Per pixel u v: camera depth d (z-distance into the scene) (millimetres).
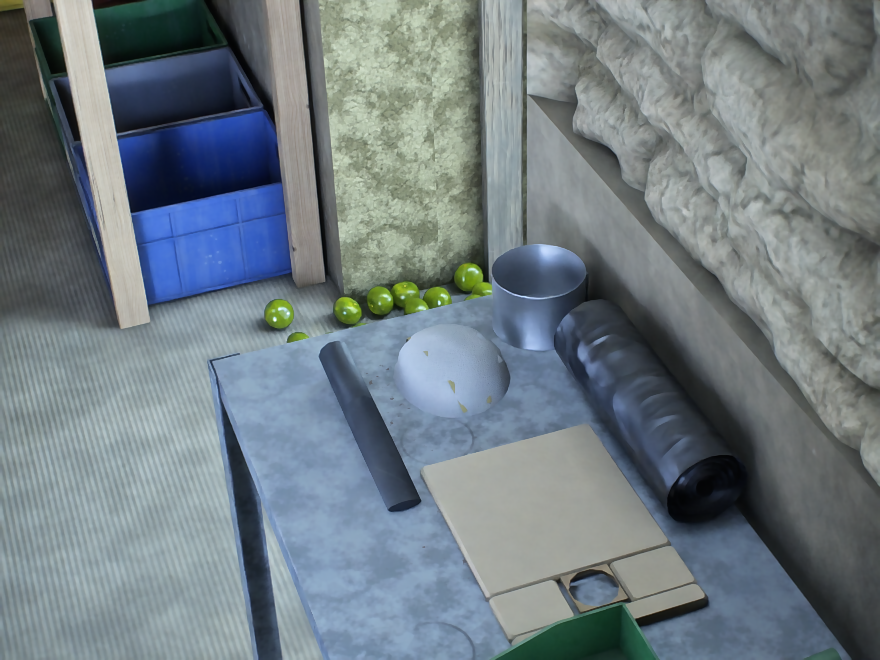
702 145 1421
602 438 1537
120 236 2906
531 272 1712
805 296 1289
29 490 2662
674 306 1529
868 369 1223
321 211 3071
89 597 2457
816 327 1281
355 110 2809
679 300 1514
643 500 1464
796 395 1332
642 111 1515
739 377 1424
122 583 2478
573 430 1530
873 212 1178
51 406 2841
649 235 1540
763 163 1296
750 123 1292
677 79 1468
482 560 1391
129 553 2531
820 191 1217
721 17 1353
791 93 1255
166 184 3273
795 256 1286
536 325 1634
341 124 2815
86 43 2667
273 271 3133
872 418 1247
